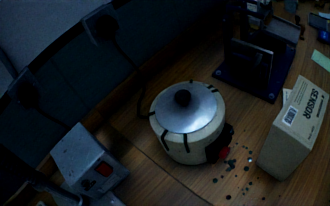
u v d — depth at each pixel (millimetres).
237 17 758
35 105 372
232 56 501
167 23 665
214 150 359
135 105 607
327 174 302
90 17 409
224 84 577
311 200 281
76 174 341
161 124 369
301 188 313
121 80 627
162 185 426
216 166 426
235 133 467
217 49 691
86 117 540
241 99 527
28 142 438
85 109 566
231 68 561
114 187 438
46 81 432
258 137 442
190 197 393
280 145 281
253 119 478
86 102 559
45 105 454
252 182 376
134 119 572
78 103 538
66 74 471
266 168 369
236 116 497
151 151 492
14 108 373
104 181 400
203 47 716
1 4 254
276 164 325
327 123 385
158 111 390
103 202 409
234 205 353
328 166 312
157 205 396
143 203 405
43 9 337
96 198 403
